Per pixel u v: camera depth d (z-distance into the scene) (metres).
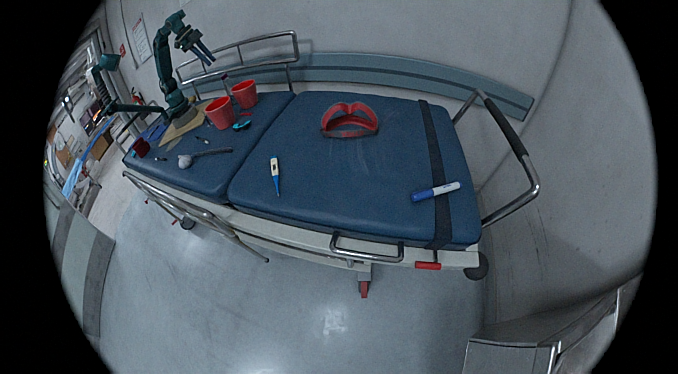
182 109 0.568
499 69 0.549
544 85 0.482
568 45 0.229
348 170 0.423
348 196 0.381
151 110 0.376
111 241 0.754
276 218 0.396
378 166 0.430
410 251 0.380
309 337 0.734
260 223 0.423
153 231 1.023
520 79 0.533
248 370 0.546
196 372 0.414
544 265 0.447
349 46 0.663
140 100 0.936
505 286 0.668
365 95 0.665
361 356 0.668
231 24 0.573
